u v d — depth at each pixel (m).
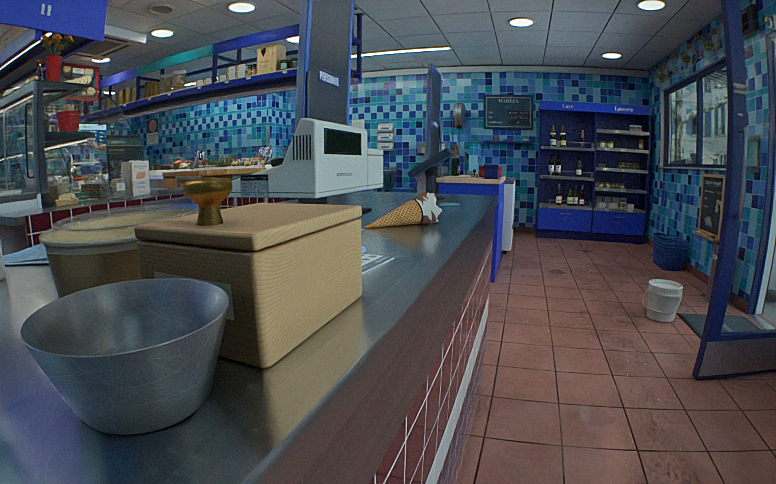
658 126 4.489
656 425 1.301
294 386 0.205
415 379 0.427
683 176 3.704
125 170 1.894
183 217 0.276
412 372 0.411
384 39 4.459
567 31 3.724
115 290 0.211
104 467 0.125
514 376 1.817
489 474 1.174
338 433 0.237
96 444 0.137
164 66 3.997
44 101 1.848
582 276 3.479
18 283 0.350
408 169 6.253
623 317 2.453
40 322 0.158
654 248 3.851
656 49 3.802
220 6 3.130
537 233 5.453
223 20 3.497
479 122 5.754
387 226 0.749
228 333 0.225
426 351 0.470
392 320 0.301
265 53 3.576
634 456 1.153
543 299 2.901
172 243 0.235
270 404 0.186
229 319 0.222
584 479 1.090
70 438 0.137
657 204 4.588
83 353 0.183
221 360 0.229
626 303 2.716
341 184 0.806
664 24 3.034
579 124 5.248
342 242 0.309
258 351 0.219
